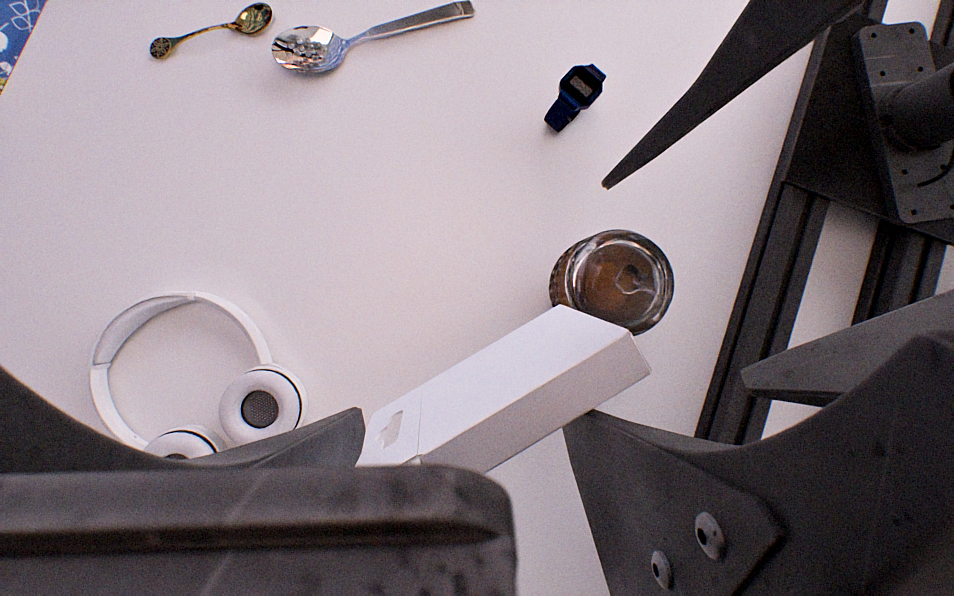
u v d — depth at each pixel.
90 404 0.426
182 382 0.432
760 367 0.125
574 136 0.471
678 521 0.073
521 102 0.472
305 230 0.450
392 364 0.442
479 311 0.450
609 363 0.114
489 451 0.113
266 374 0.405
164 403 0.429
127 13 0.462
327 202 0.453
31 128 0.447
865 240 0.475
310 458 0.096
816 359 0.113
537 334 0.157
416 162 0.461
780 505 0.051
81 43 0.457
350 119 0.462
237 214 0.448
